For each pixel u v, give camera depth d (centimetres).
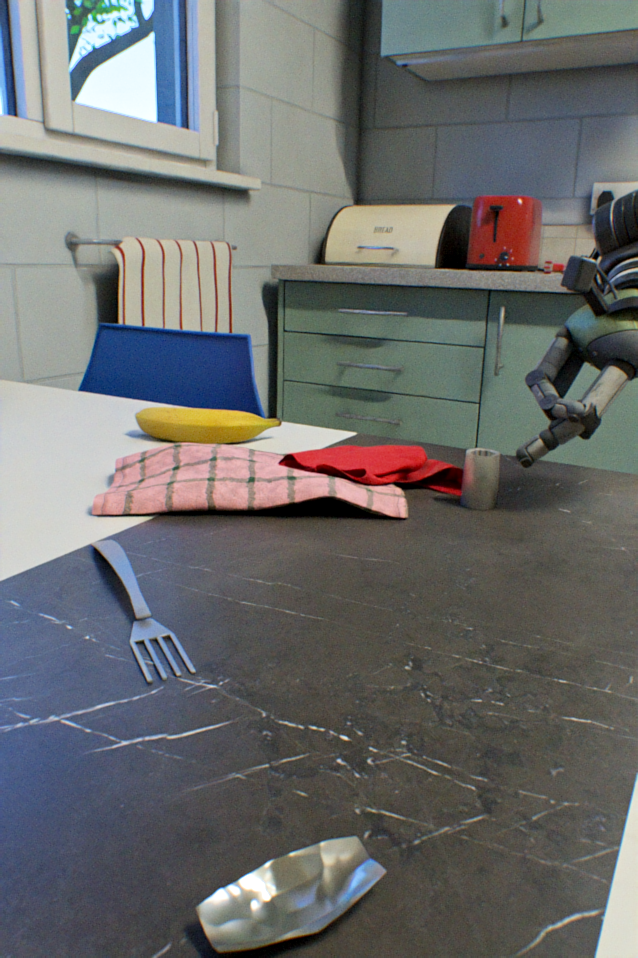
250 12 192.6
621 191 215.6
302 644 40.7
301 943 23.0
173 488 60.3
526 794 29.7
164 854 26.2
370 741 32.7
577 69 217.1
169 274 170.0
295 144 220.2
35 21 147.2
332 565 51.2
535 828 27.9
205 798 29.0
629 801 29.5
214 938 22.4
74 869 25.5
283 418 224.7
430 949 22.9
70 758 31.0
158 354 137.5
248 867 25.8
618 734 33.7
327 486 60.1
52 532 56.0
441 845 27.0
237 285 206.3
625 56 203.5
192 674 37.5
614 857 26.7
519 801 29.3
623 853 27.0
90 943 22.8
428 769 31.0
